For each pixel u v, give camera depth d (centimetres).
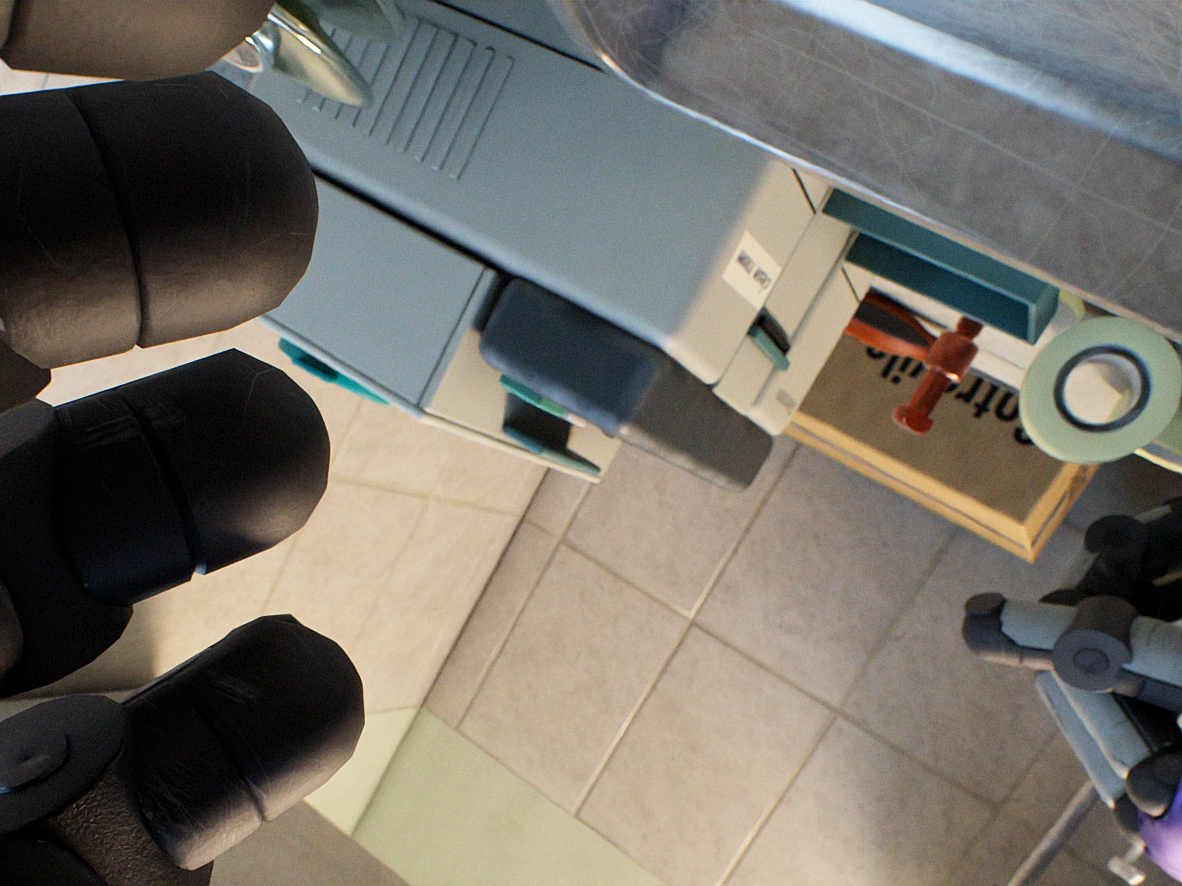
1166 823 42.3
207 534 12.3
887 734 121.7
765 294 39.7
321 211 41.7
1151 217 26.6
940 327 59.5
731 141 34.5
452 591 134.5
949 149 28.4
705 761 130.8
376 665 128.6
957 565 117.8
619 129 36.2
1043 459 76.2
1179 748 42.4
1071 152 27.1
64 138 9.0
